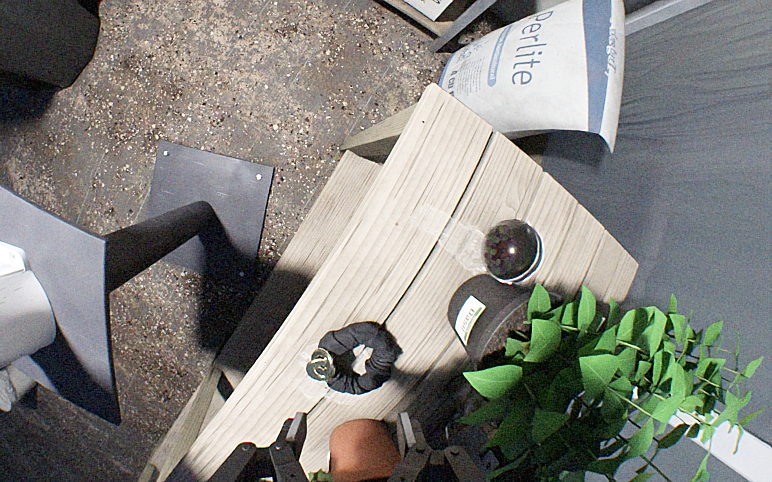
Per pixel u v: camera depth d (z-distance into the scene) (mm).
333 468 180
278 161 1034
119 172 971
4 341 138
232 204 996
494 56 752
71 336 215
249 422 238
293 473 71
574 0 550
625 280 300
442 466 75
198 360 941
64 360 209
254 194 1006
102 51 992
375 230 268
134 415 863
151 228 569
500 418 264
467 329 208
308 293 260
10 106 916
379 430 229
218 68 1036
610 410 70
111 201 959
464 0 999
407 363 261
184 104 1016
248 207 1001
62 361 208
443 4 852
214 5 1051
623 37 463
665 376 55
